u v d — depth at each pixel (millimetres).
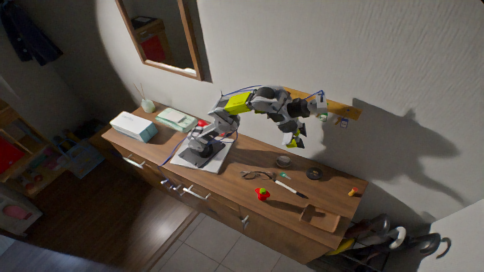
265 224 1063
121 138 1220
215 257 1599
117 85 1507
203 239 1681
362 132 817
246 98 731
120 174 2061
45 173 2027
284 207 947
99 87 1692
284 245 1223
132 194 1932
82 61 1481
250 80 885
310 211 927
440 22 444
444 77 532
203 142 981
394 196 1009
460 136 629
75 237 1709
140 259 1602
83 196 1934
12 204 1481
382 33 530
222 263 1572
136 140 1207
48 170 2047
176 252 1629
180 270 1551
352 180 1010
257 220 1075
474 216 746
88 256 1617
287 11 603
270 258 1580
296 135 787
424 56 520
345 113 773
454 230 820
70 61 1581
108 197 1921
